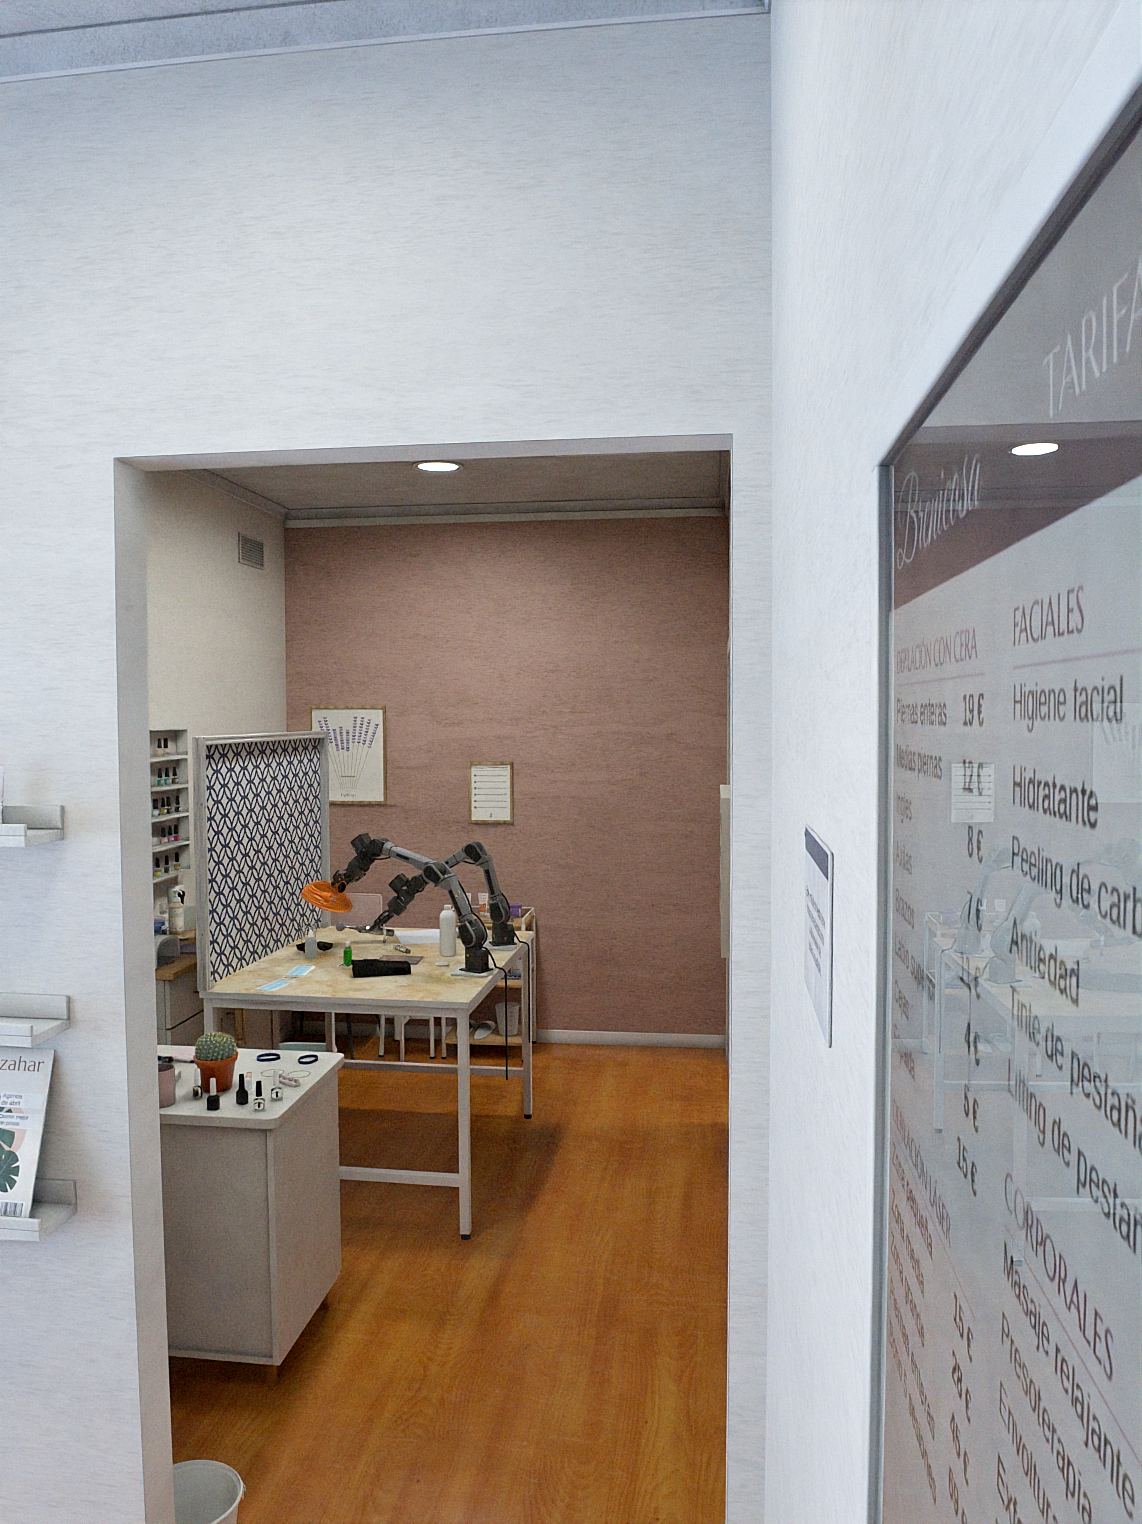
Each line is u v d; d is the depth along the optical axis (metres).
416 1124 4.748
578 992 5.899
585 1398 2.825
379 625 5.948
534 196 1.680
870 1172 0.509
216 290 1.750
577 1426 2.711
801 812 1.126
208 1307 2.848
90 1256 1.854
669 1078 5.336
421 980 3.941
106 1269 1.852
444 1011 3.670
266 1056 3.264
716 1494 2.463
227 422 1.758
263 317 1.743
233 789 4.051
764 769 1.675
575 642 5.818
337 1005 3.726
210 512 5.101
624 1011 5.873
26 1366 1.880
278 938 4.453
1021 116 0.320
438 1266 3.517
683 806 5.785
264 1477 2.519
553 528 5.806
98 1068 1.836
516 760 5.886
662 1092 5.140
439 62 1.689
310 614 5.993
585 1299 3.314
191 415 1.765
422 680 5.931
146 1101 1.891
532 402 1.695
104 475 1.788
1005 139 0.338
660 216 1.658
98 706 1.807
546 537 5.813
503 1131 4.667
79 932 1.829
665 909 5.821
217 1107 2.818
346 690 5.987
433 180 1.699
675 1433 2.681
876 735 0.497
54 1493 1.885
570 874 5.876
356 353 1.726
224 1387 2.866
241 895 4.118
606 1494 2.466
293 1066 3.172
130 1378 1.856
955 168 0.409
